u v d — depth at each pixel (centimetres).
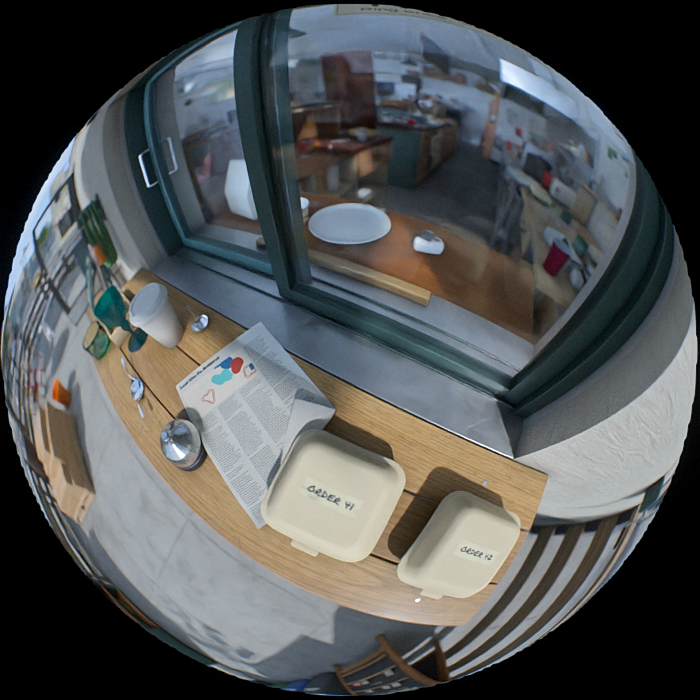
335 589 23.4
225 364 41.8
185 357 42.6
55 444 61.7
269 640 52.5
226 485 31.4
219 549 91.0
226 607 66.2
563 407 25.1
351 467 26.7
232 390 39.3
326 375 41.0
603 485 22.2
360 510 24.1
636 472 12.6
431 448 34.7
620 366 14.4
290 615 70.5
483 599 19.1
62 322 183.6
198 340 44.6
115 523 78.9
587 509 35.4
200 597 66.0
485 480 31.4
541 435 27.9
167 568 73.2
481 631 37.7
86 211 34.7
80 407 123.3
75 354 152.9
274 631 59.7
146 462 112.3
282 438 35.6
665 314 5.4
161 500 100.9
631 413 11.2
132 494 97.8
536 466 30.7
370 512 24.0
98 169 22.3
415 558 22.3
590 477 23.4
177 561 79.3
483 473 32.1
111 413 126.0
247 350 43.3
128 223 41.4
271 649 45.2
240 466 33.1
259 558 25.6
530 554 71.2
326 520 23.5
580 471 24.1
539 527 84.1
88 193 41.5
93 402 128.2
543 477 30.1
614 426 14.0
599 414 16.2
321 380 40.5
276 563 25.4
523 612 29.2
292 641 55.1
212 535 95.2
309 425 34.1
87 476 89.3
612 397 14.6
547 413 29.0
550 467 28.4
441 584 18.2
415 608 20.5
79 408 122.5
